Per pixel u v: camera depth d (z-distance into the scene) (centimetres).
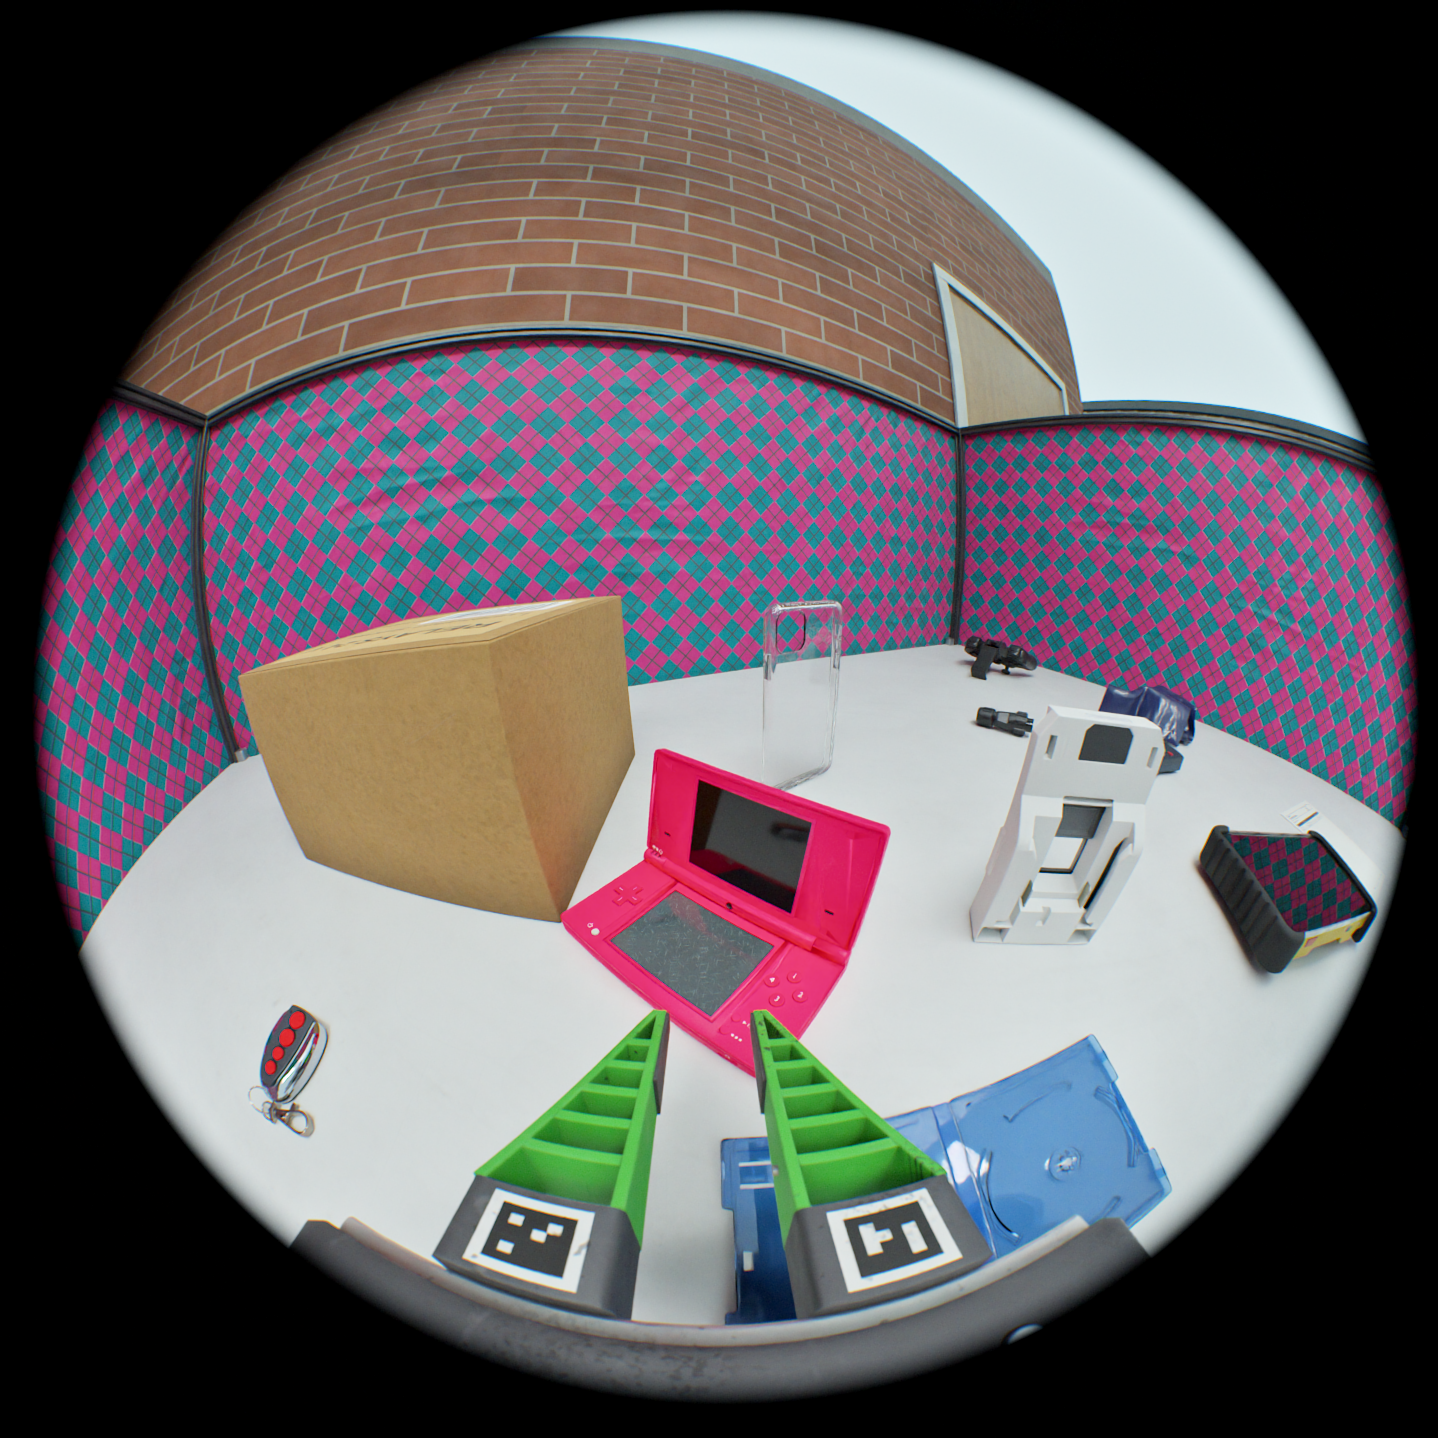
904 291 68.7
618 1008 15.2
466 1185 5.5
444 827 17.8
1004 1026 12.1
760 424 58.8
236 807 23.3
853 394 63.8
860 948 18.2
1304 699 18.0
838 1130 5.3
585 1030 13.8
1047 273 92.4
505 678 16.0
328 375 25.6
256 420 21.1
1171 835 20.1
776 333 62.1
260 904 14.2
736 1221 6.0
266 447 24.4
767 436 60.1
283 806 18.4
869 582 79.1
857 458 68.8
